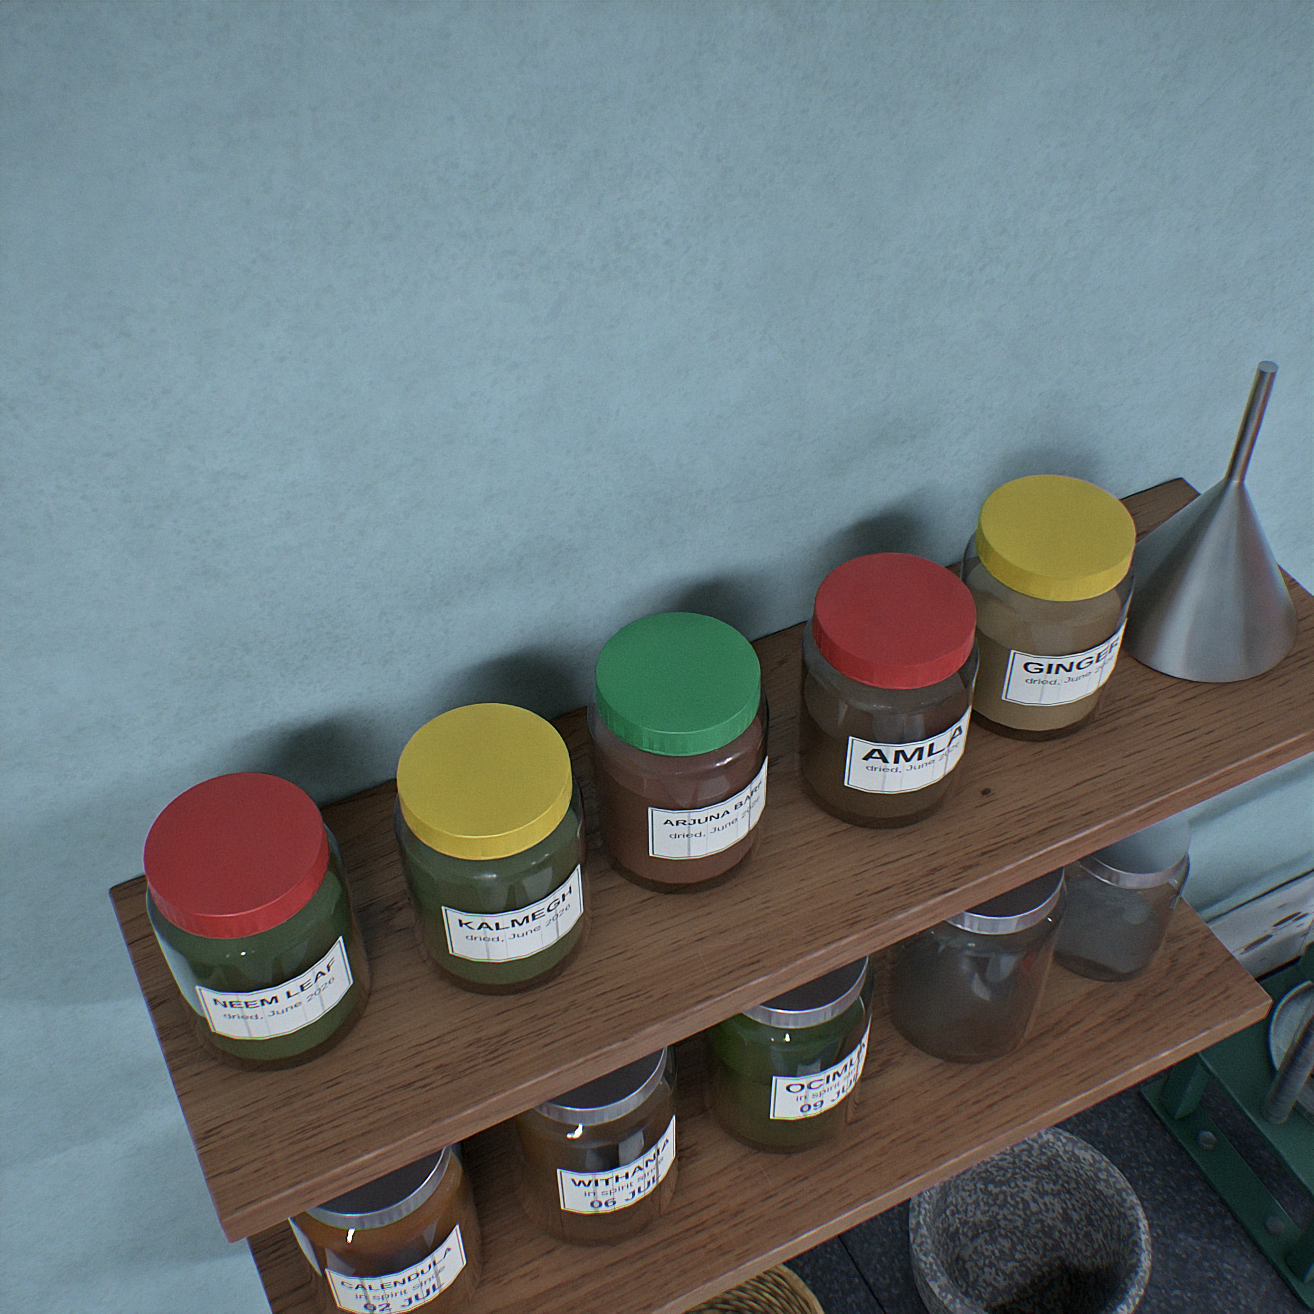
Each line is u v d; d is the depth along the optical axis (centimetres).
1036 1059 113.1
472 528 81.8
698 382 82.3
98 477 70.4
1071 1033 114.4
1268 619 93.3
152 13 59.1
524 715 77.9
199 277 66.5
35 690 76.1
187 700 80.6
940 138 79.2
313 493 76.0
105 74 59.8
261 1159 75.7
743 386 83.8
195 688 80.4
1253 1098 143.5
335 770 88.5
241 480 73.8
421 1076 78.4
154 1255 110.7
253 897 71.3
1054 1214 145.3
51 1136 97.6
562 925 79.3
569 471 82.2
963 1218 145.7
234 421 71.6
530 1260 104.5
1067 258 88.5
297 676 82.9
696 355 81.1
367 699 86.1
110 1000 92.2
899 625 81.2
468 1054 79.1
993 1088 111.7
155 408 69.5
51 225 62.4
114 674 77.6
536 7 65.6
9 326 64.3
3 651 73.9
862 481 92.6
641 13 67.8
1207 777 89.3
